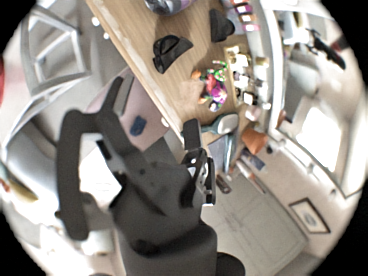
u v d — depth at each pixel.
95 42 0.503
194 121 0.135
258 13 0.130
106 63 0.646
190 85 0.252
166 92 0.239
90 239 1.032
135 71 0.191
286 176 0.515
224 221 0.868
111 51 0.610
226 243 0.688
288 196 0.533
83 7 0.231
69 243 0.654
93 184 1.188
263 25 0.157
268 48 0.210
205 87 0.270
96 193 1.298
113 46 0.594
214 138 0.397
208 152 0.429
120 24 0.121
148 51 0.176
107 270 0.750
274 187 0.729
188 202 0.070
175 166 0.080
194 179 0.086
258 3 0.105
